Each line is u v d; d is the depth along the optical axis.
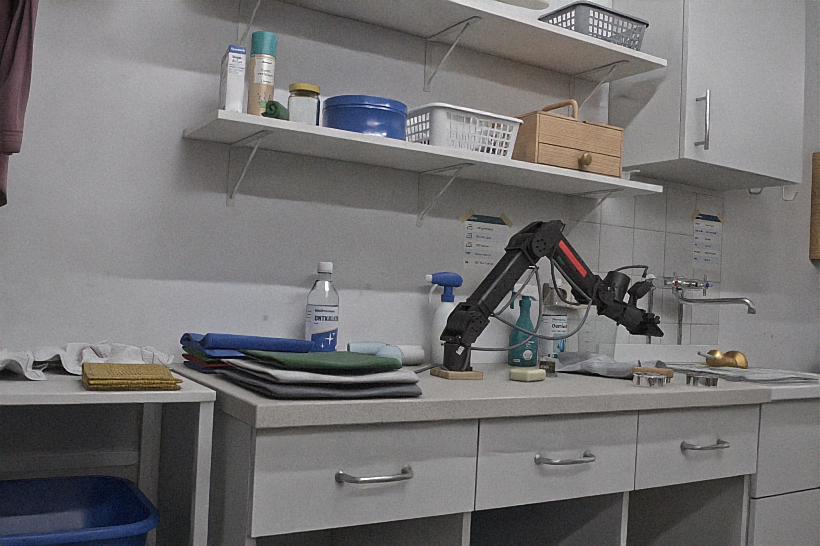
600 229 2.391
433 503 1.373
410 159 1.850
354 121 1.707
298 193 1.866
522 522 1.930
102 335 1.634
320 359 1.387
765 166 2.339
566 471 1.538
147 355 1.476
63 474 1.594
